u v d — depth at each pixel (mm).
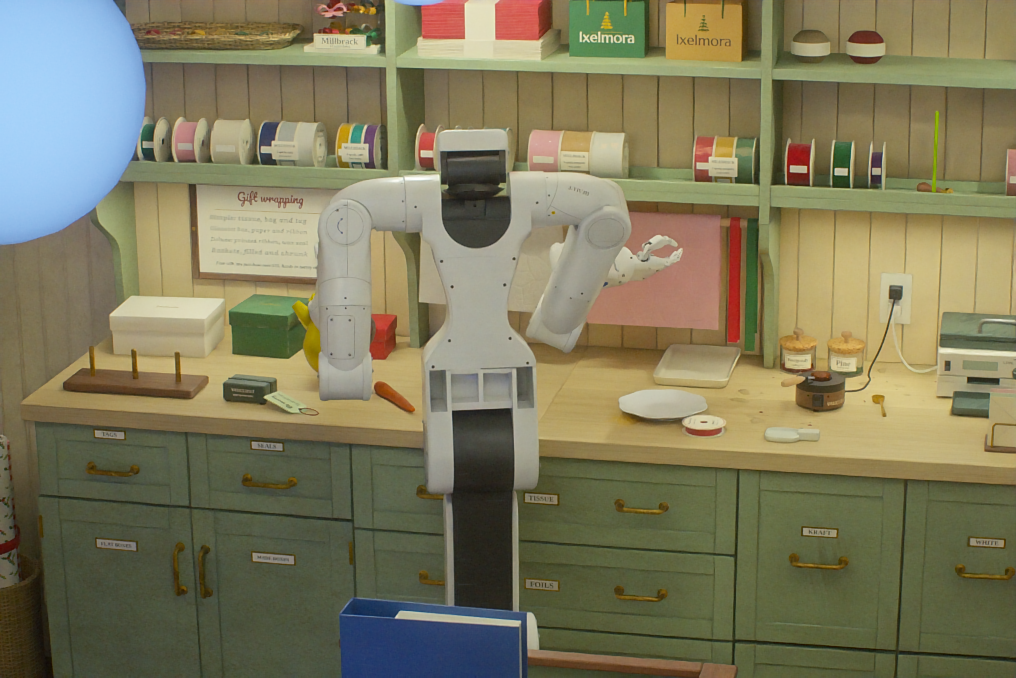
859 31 4716
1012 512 4407
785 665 4601
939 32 4777
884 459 4404
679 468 4525
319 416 4684
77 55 1487
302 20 5074
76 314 5414
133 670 4939
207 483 4762
